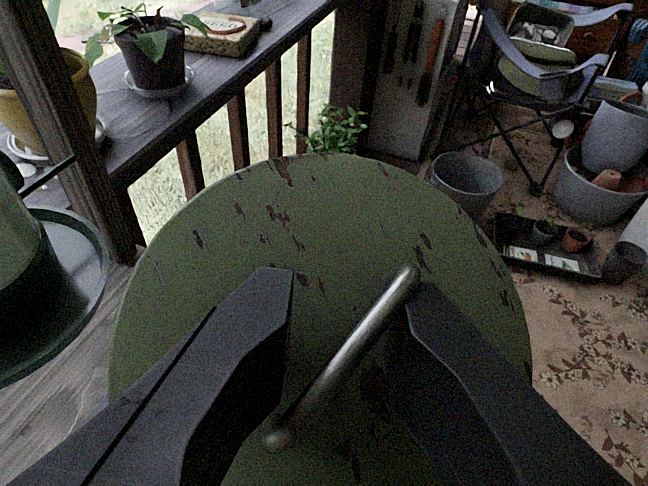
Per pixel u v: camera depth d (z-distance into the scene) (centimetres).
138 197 298.8
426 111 180.5
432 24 157.5
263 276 10.4
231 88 73.9
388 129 192.6
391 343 11.0
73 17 521.4
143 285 12.2
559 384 124.0
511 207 177.9
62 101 31.7
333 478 11.5
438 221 13.8
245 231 12.8
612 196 159.4
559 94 146.3
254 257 12.6
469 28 319.7
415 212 13.7
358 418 11.9
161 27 68.1
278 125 131.8
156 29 62.4
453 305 10.1
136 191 301.2
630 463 110.0
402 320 10.1
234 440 8.7
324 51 483.6
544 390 122.4
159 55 59.2
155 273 12.3
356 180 13.7
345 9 145.2
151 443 6.4
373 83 173.0
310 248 12.8
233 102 105.3
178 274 12.3
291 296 10.4
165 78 65.6
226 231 12.8
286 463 11.4
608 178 158.8
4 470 30.5
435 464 9.1
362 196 13.6
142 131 60.8
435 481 11.9
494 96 172.2
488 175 158.2
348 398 12.0
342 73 160.9
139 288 12.2
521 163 180.8
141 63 63.0
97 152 36.2
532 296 145.8
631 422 117.4
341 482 11.5
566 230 163.9
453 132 215.8
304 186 13.4
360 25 146.9
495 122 176.0
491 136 178.5
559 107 164.1
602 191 159.5
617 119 155.3
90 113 53.0
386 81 178.2
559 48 167.5
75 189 37.5
